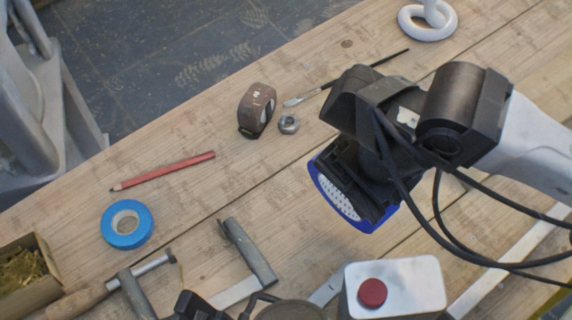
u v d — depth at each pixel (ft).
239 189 3.068
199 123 3.278
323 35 3.571
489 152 1.633
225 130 3.250
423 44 3.519
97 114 6.415
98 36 6.989
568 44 3.505
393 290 2.144
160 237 2.945
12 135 3.726
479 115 1.590
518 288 2.754
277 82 3.403
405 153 1.833
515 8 3.660
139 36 6.962
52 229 2.979
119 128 6.314
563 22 3.597
